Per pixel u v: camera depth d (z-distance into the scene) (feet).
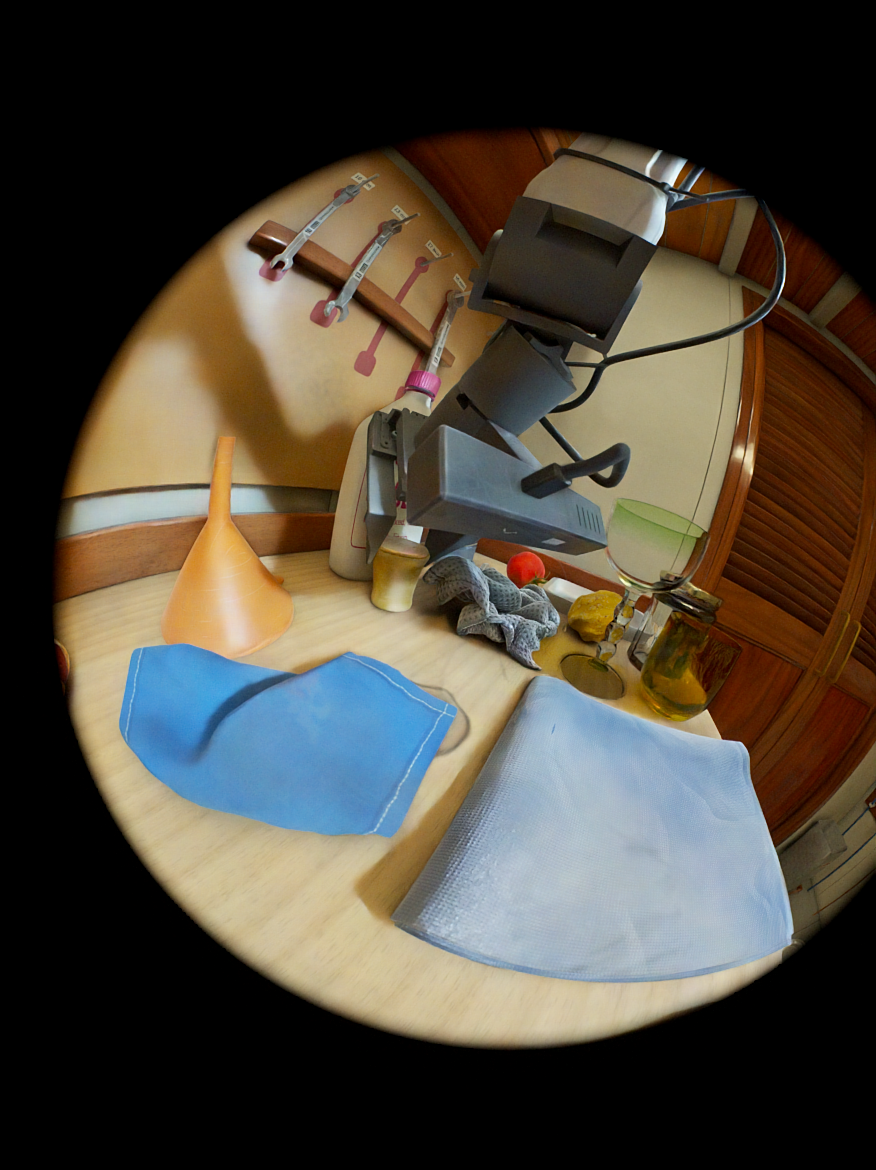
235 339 0.251
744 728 1.889
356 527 0.772
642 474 1.659
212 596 0.307
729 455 1.392
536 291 0.253
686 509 1.601
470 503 0.270
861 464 0.930
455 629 0.794
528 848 0.227
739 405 1.250
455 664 0.629
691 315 1.160
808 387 1.046
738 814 0.293
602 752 0.455
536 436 1.841
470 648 0.722
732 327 0.240
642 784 0.385
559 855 0.233
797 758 1.627
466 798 0.299
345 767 0.267
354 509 0.749
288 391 0.539
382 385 0.884
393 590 0.730
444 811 0.280
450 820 0.269
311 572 0.781
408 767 0.324
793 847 1.180
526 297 0.272
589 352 1.559
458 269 0.729
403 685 0.461
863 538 1.086
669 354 1.357
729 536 1.495
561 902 0.166
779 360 1.087
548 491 0.338
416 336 0.807
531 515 0.345
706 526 1.572
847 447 0.981
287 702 0.268
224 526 0.336
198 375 0.215
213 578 0.311
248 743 0.177
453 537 0.744
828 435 1.091
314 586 0.707
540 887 0.183
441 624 0.793
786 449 1.350
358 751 0.309
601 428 1.681
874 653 1.092
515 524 0.346
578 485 1.819
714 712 1.992
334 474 0.906
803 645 1.552
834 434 1.030
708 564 1.585
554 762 0.384
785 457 1.400
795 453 1.343
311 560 0.867
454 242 0.565
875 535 0.983
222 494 0.310
